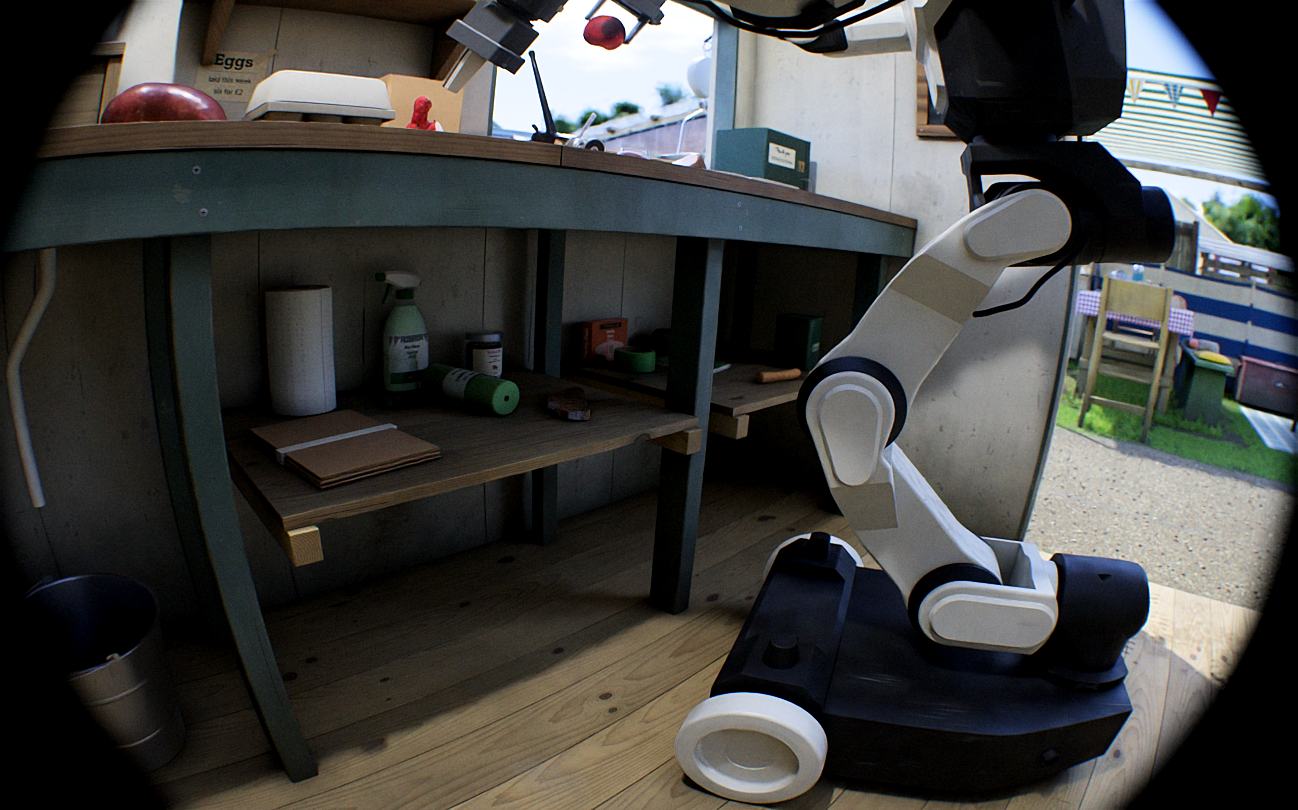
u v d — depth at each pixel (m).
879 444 0.781
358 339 1.174
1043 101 0.604
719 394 1.302
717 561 1.497
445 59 1.078
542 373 1.405
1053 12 0.545
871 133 1.634
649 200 0.883
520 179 0.724
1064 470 2.208
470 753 0.825
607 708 0.963
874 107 1.609
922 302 0.760
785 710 0.720
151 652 0.638
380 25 1.014
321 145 0.541
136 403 0.874
